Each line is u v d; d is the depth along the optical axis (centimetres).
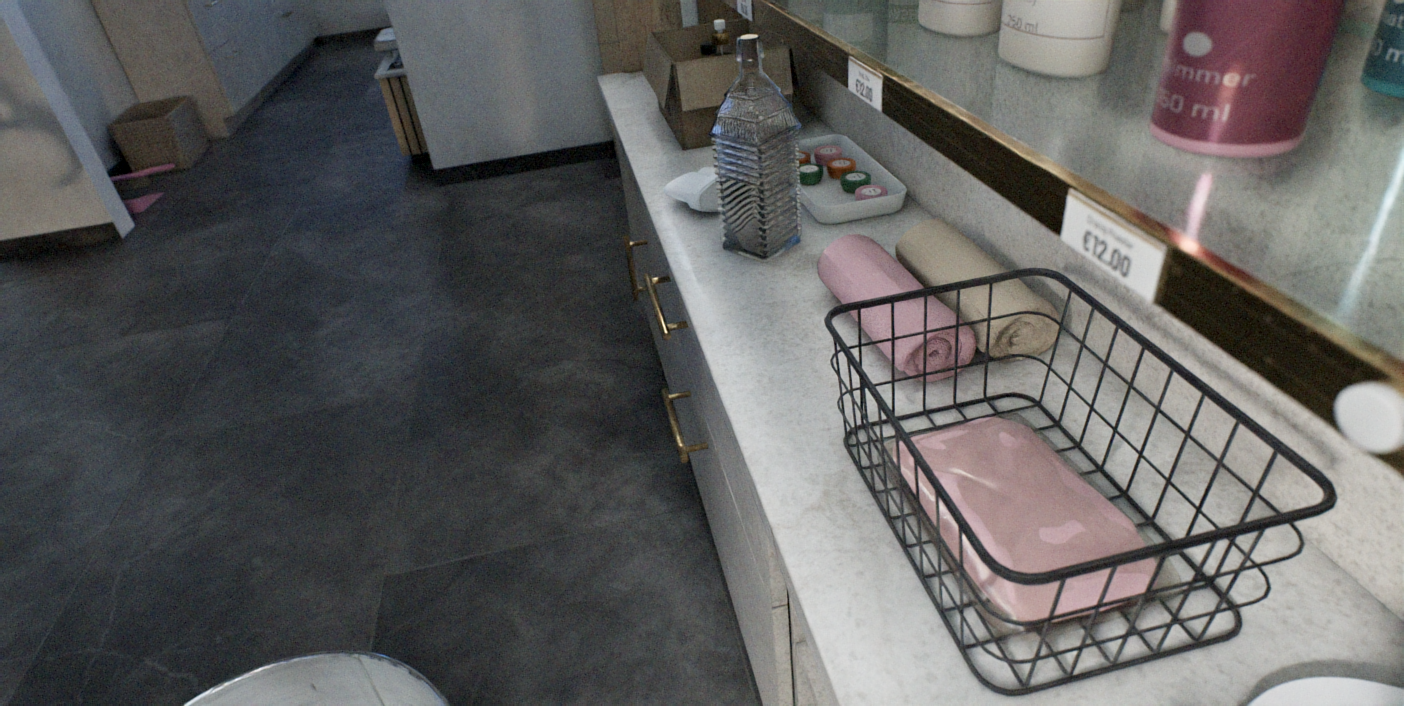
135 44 378.1
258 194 328.6
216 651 134.8
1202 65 28.5
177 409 198.7
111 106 367.4
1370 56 33.6
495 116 307.0
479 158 314.0
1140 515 56.2
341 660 101.2
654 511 152.5
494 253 257.7
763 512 61.2
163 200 334.0
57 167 284.6
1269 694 43.0
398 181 325.2
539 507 156.5
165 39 379.5
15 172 282.7
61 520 167.3
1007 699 45.8
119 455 184.8
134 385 210.4
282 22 504.6
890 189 105.4
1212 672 45.9
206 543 157.2
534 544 148.3
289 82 501.4
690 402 125.6
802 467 63.8
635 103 155.2
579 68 304.2
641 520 150.8
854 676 47.9
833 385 72.5
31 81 269.4
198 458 180.8
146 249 289.9
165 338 230.8
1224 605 49.5
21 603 148.5
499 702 121.5
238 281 258.9
